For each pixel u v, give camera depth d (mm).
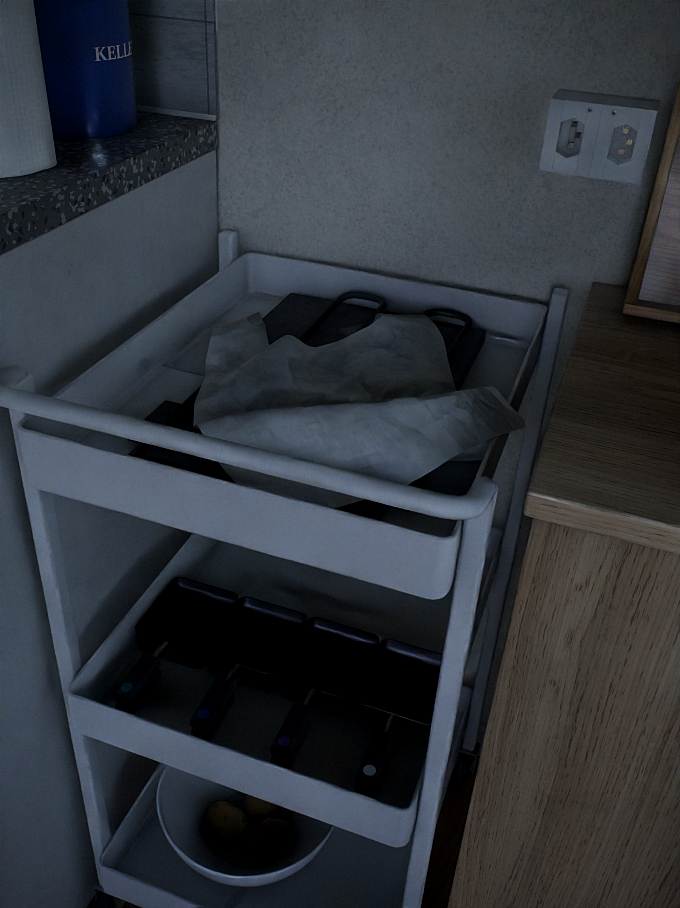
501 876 832
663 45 798
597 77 830
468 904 874
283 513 629
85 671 883
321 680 925
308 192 993
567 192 894
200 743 815
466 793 1307
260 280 1041
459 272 979
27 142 757
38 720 912
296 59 921
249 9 911
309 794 796
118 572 1006
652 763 688
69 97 855
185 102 980
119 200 834
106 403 803
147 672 894
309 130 955
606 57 819
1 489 763
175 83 973
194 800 1119
